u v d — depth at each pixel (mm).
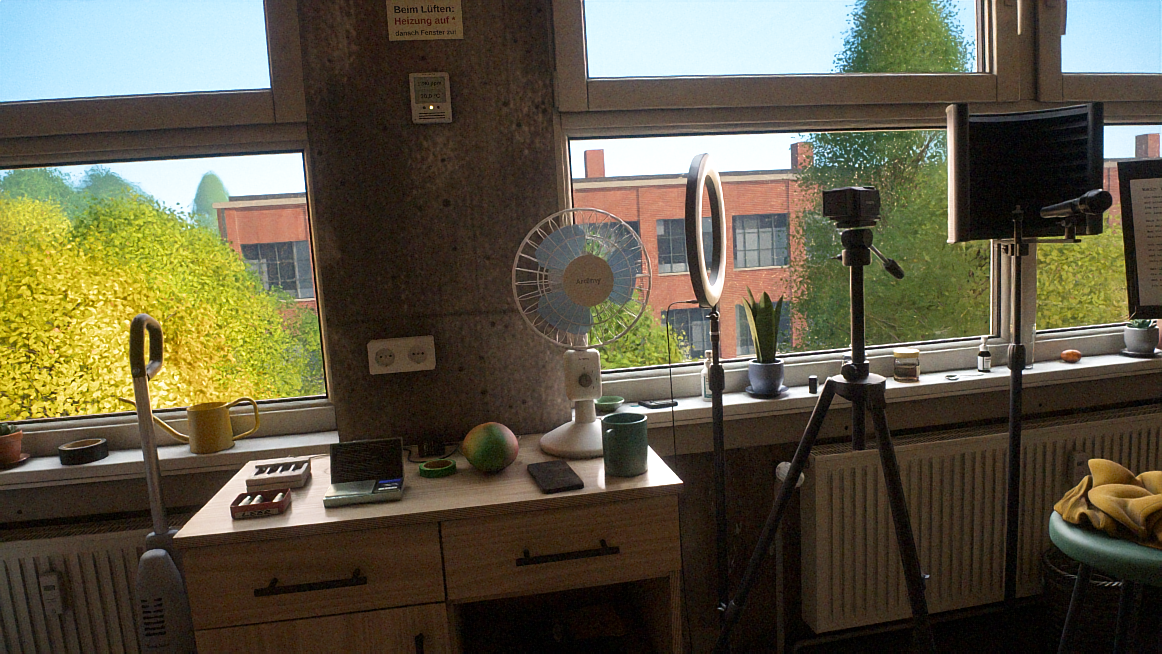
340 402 1496
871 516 1891
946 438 1926
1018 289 1644
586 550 1147
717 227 1739
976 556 1960
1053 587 1845
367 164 1453
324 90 1424
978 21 2016
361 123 1442
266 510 1147
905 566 1244
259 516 1146
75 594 1596
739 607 1515
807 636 2048
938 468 1908
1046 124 1676
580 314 1340
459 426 1542
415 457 1433
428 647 1163
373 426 1512
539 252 1314
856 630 2072
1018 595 1998
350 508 1162
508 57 1474
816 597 1892
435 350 1516
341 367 1489
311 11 1404
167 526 1501
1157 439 2024
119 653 1619
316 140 1432
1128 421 1993
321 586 1080
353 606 1135
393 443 1281
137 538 1599
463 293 1512
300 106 1704
